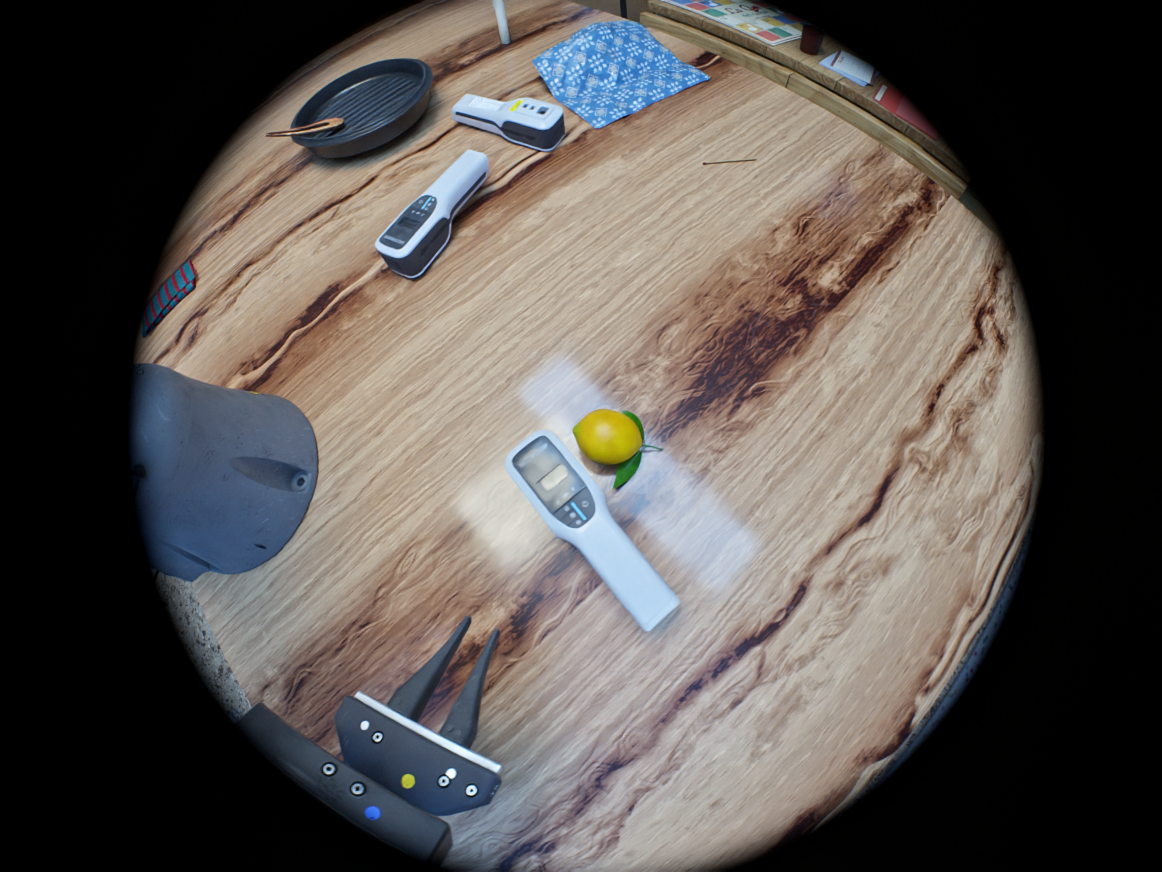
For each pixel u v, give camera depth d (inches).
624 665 15.37
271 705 15.16
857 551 16.23
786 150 24.61
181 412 12.73
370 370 20.49
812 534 16.61
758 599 15.89
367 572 17.06
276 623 16.42
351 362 20.74
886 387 18.64
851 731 13.86
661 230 22.55
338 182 26.00
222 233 25.51
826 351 19.45
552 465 15.95
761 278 21.10
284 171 27.25
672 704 14.78
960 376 18.62
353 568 17.14
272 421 17.30
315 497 18.34
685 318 20.48
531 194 24.10
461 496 18.00
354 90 28.20
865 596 15.60
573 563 16.79
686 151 24.83
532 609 16.26
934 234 21.85
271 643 16.12
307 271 23.24
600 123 25.94
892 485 17.05
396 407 19.68
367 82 28.43
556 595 16.40
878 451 17.62
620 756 14.23
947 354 19.07
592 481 15.78
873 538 16.36
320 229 24.45
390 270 22.72
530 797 13.84
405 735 9.19
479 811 13.68
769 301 20.59
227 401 15.53
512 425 19.02
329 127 25.07
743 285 21.00
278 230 24.84
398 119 24.88
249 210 26.04
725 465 17.83
